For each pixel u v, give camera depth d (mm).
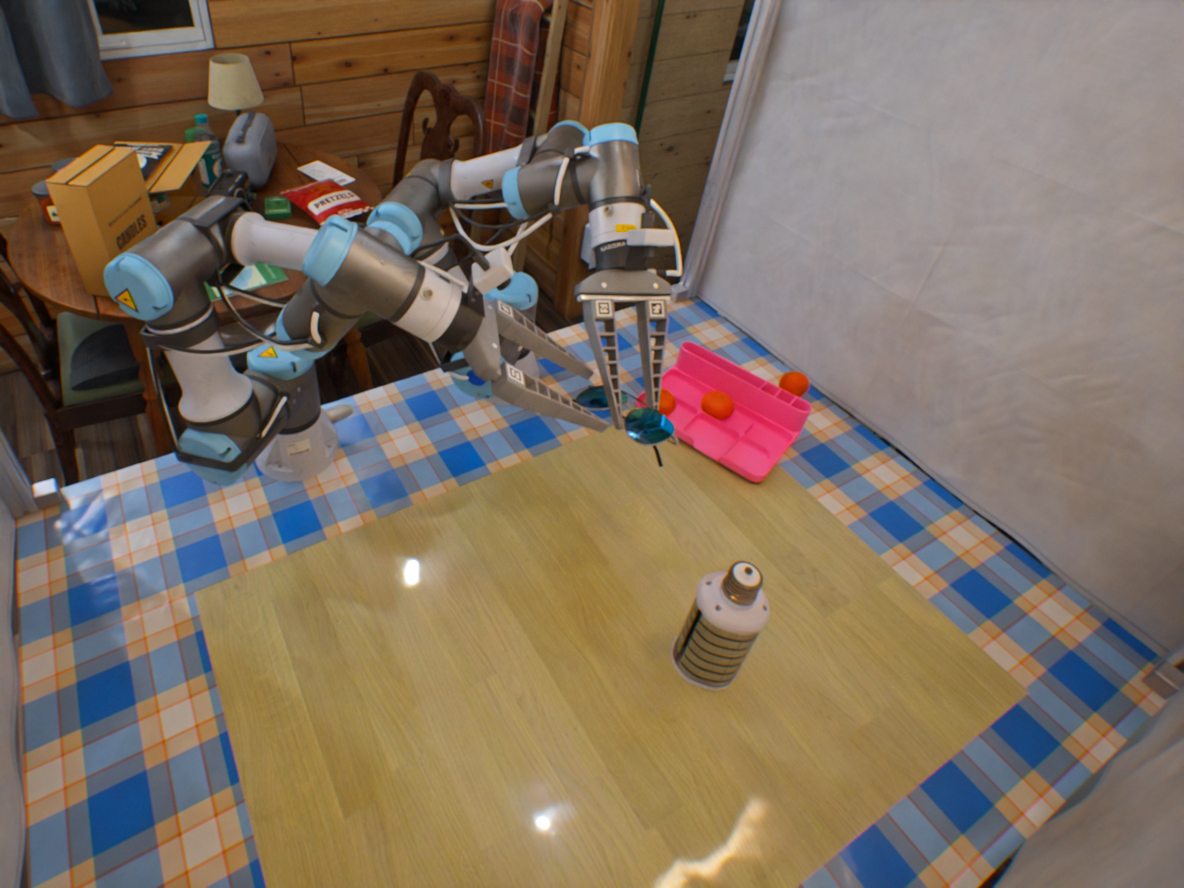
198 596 894
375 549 960
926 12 936
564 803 732
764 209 1262
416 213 919
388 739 772
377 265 619
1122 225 811
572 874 684
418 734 778
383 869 681
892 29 981
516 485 1058
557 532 995
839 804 742
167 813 710
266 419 906
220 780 735
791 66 1137
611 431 1155
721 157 1274
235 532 972
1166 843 404
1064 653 888
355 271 612
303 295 662
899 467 1123
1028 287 917
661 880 684
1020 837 727
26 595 886
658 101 2363
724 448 1124
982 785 764
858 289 1136
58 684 803
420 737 775
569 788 743
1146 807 526
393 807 722
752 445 1122
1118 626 921
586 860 694
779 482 1086
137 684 807
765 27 1128
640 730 792
